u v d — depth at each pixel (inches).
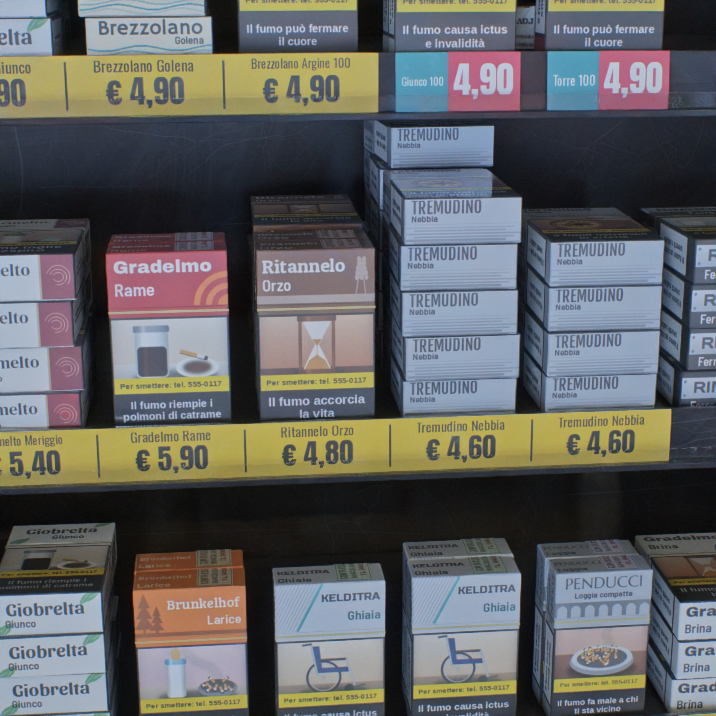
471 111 24.56
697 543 31.01
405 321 25.85
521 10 27.91
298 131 33.70
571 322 26.26
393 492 36.53
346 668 27.71
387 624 32.94
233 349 31.53
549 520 37.21
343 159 34.00
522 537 37.26
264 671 30.78
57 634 26.91
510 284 25.87
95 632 26.99
